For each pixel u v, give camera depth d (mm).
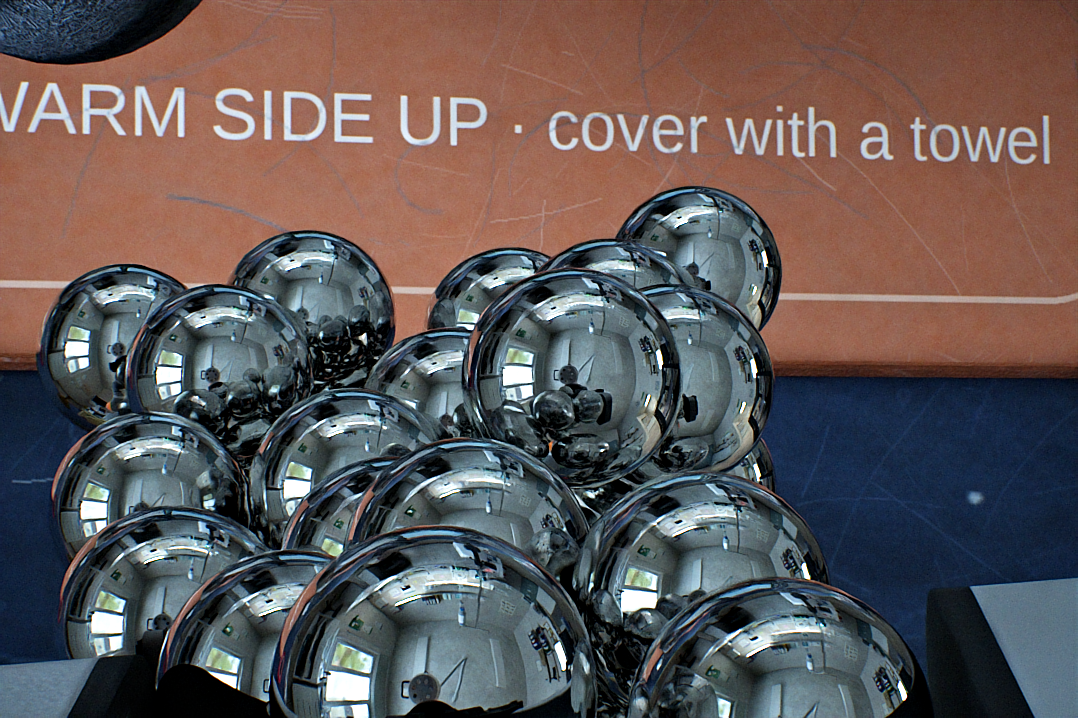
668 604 118
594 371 141
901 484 484
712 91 462
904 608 483
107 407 178
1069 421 494
